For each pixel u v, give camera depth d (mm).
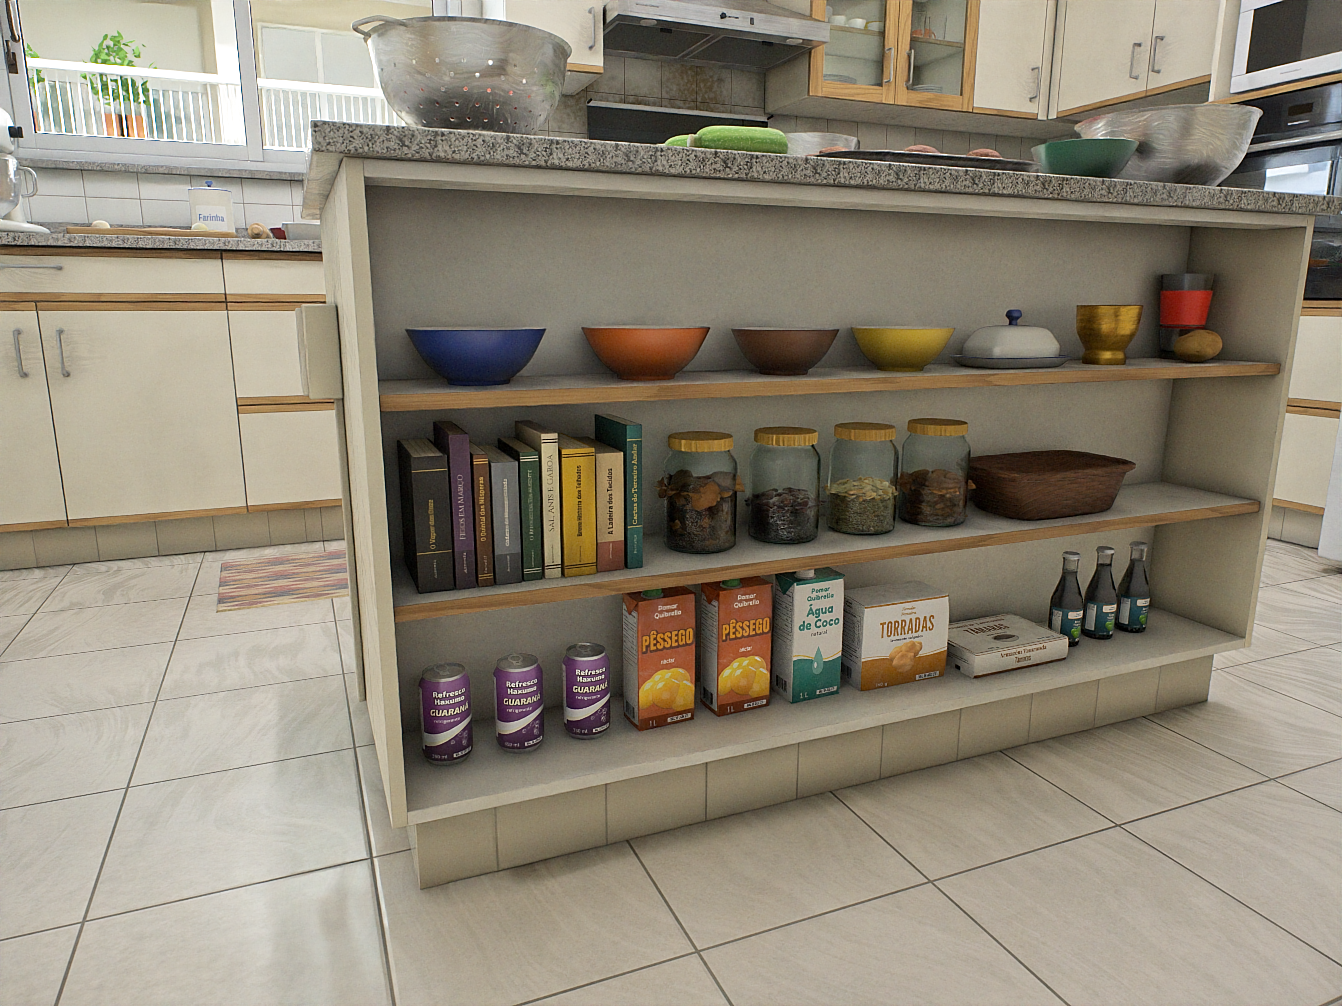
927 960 1012
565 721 1236
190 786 1373
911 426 1381
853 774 1372
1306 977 987
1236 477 1602
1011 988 971
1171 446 1717
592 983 977
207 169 2879
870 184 1107
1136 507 1517
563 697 1235
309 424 2644
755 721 1288
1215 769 1429
